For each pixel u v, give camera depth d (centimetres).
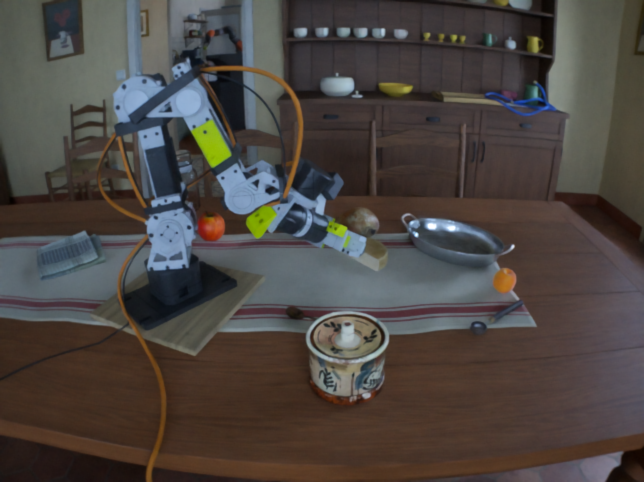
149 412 55.6
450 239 105.3
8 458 118.2
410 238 106.4
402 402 58.6
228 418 55.8
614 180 314.3
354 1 282.0
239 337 72.2
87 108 310.3
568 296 81.6
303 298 82.9
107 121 323.5
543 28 277.9
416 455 50.0
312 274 91.1
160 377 61.3
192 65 668.3
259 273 91.5
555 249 101.0
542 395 57.7
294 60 302.5
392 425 54.8
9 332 69.1
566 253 98.9
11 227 116.6
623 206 302.6
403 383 62.1
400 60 300.7
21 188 349.2
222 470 50.3
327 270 92.6
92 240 103.1
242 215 120.6
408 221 116.4
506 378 61.7
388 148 282.0
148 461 50.6
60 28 284.0
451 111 269.7
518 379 61.3
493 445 50.4
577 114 312.3
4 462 116.6
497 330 72.8
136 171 173.1
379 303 81.2
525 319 75.0
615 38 280.6
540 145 276.7
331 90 275.8
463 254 90.9
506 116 269.2
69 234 110.6
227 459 49.4
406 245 103.0
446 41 285.3
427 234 107.6
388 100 265.7
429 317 76.8
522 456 48.8
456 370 64.1
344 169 289.9
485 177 289.5
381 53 298.9
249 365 65.8
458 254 91.4
